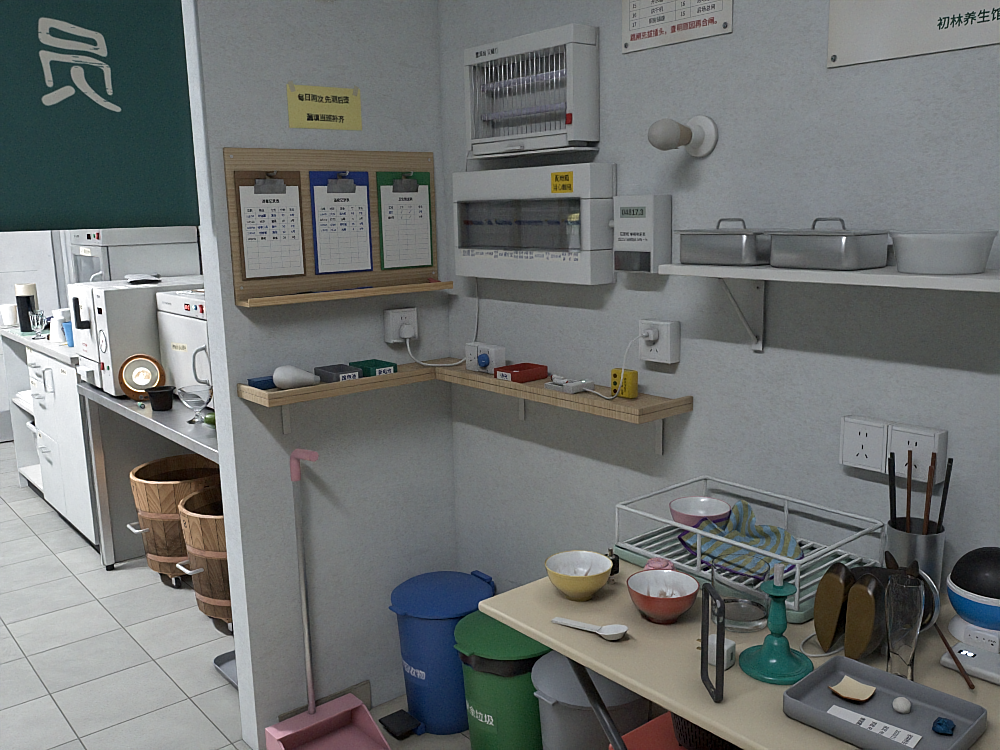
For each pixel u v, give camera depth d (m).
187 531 2.935
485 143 2.238
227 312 2.109
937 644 1.334
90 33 1.891
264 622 2.274
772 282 1.703
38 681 2.711
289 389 2.056
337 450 2.346
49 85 1.855
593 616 1.452
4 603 3.266
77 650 2.899
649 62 1.856
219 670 2.712
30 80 1.832
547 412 2.252
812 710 1.123
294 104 2.147
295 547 2.304
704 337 1.844
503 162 2.251
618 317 2.021
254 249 2.111
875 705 1.172
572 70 1.914
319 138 2.202
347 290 2.213
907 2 1.437
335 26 2.191
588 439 2.151
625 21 1.884
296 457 2.188
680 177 1.835
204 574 2.935
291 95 2.139
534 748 2.157
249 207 2.090
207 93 2.014
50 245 5.623
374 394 2.397
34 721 2.496
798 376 1.687
